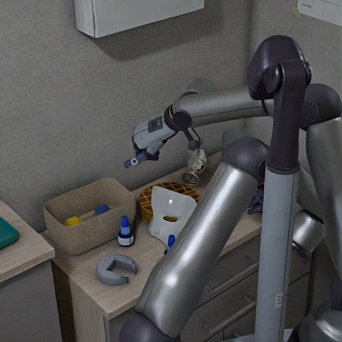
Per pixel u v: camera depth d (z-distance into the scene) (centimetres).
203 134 200.6
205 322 174.2
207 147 204.3
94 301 148.1
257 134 209.8
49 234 166.8
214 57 190.4
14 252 140.0
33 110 156.2
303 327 128.8
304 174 126.9
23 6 143.8
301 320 211.7
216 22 185.3
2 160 155.9
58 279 163.0
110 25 150.1
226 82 198.2
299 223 135.7
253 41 196.7
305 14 177.1
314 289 214.0
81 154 171.5
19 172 160.6
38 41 149.7
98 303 147.2
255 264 172.2
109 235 165.2
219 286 164.9
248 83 96.6
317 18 174.4
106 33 150.2
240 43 195.5
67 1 150.6
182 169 197.6
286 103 90.0
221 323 173.0
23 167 160.8
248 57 200.4
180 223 167.7
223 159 118.5
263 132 207.2
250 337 137.9
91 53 160.9
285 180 96.1
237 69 199.2
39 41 149.9
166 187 182.3
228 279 167.0
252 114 127.1
